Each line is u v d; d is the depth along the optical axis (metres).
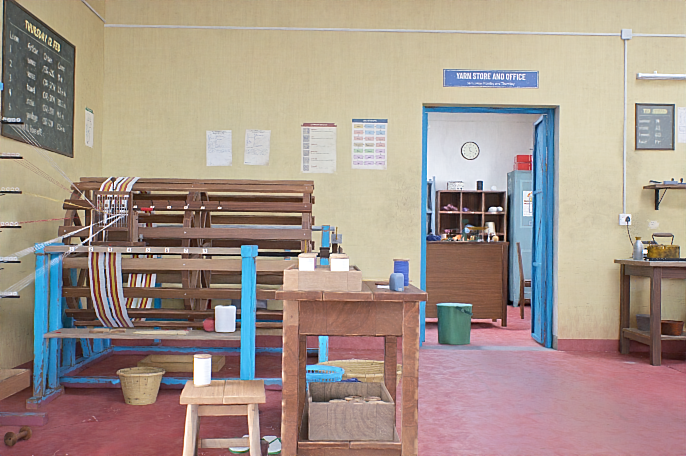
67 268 4.597
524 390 4.760
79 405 4.168
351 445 2.701
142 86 6.515
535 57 6.570
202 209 4.667
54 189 5.397
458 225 11.161
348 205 6.526
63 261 4.568
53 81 5.324
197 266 4.582
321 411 2.726
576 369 5.579
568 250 6.548
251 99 6.527
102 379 4.635
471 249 8.354
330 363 4.506
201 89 6.522
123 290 4.620
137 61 6.518
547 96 6.566
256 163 6.516
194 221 4.818
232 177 6.515
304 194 4.809
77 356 5.870
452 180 11.388
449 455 3.291
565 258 6.546
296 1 6.546
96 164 6.349
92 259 4.567
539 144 7.118
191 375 5.124
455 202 11.363
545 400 4.467
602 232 6.555
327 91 6.538
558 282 6.542
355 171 6.531
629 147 6.570
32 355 5.039
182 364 5.258
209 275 5.439
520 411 4.167
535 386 4.898
